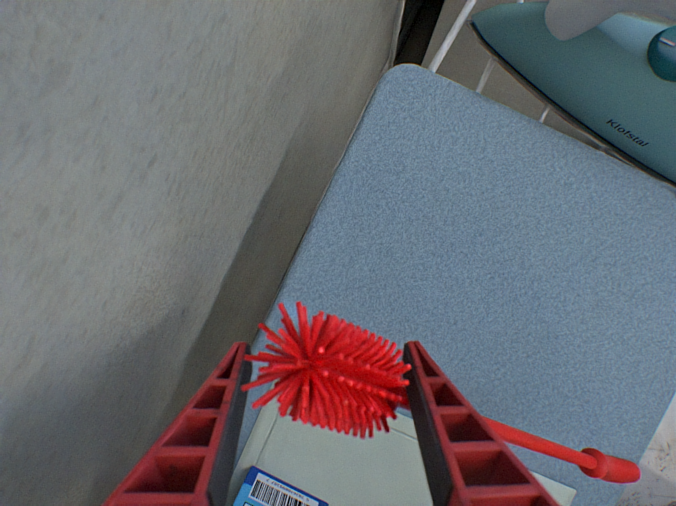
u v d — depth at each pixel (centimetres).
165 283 38.3
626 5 24.1
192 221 37.8
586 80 30.7
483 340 34.5
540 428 34.4
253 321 101.3
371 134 34.6
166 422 62.9
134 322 35.6
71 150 19.6
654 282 33.6
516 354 34.4
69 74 17.5
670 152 31.2
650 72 28.0
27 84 15.7
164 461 8.6
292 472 35.4
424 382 10.9
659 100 28.6
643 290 33.7
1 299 19.5
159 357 46.1
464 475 9.3
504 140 34.1
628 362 33.9
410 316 34.7
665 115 29.1
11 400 23.7
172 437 9.1
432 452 9.3
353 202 34.8
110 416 39.9
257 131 43.2
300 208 91.3
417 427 10.8
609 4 24.6
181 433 9.5
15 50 14.6
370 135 34.6
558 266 34.0
